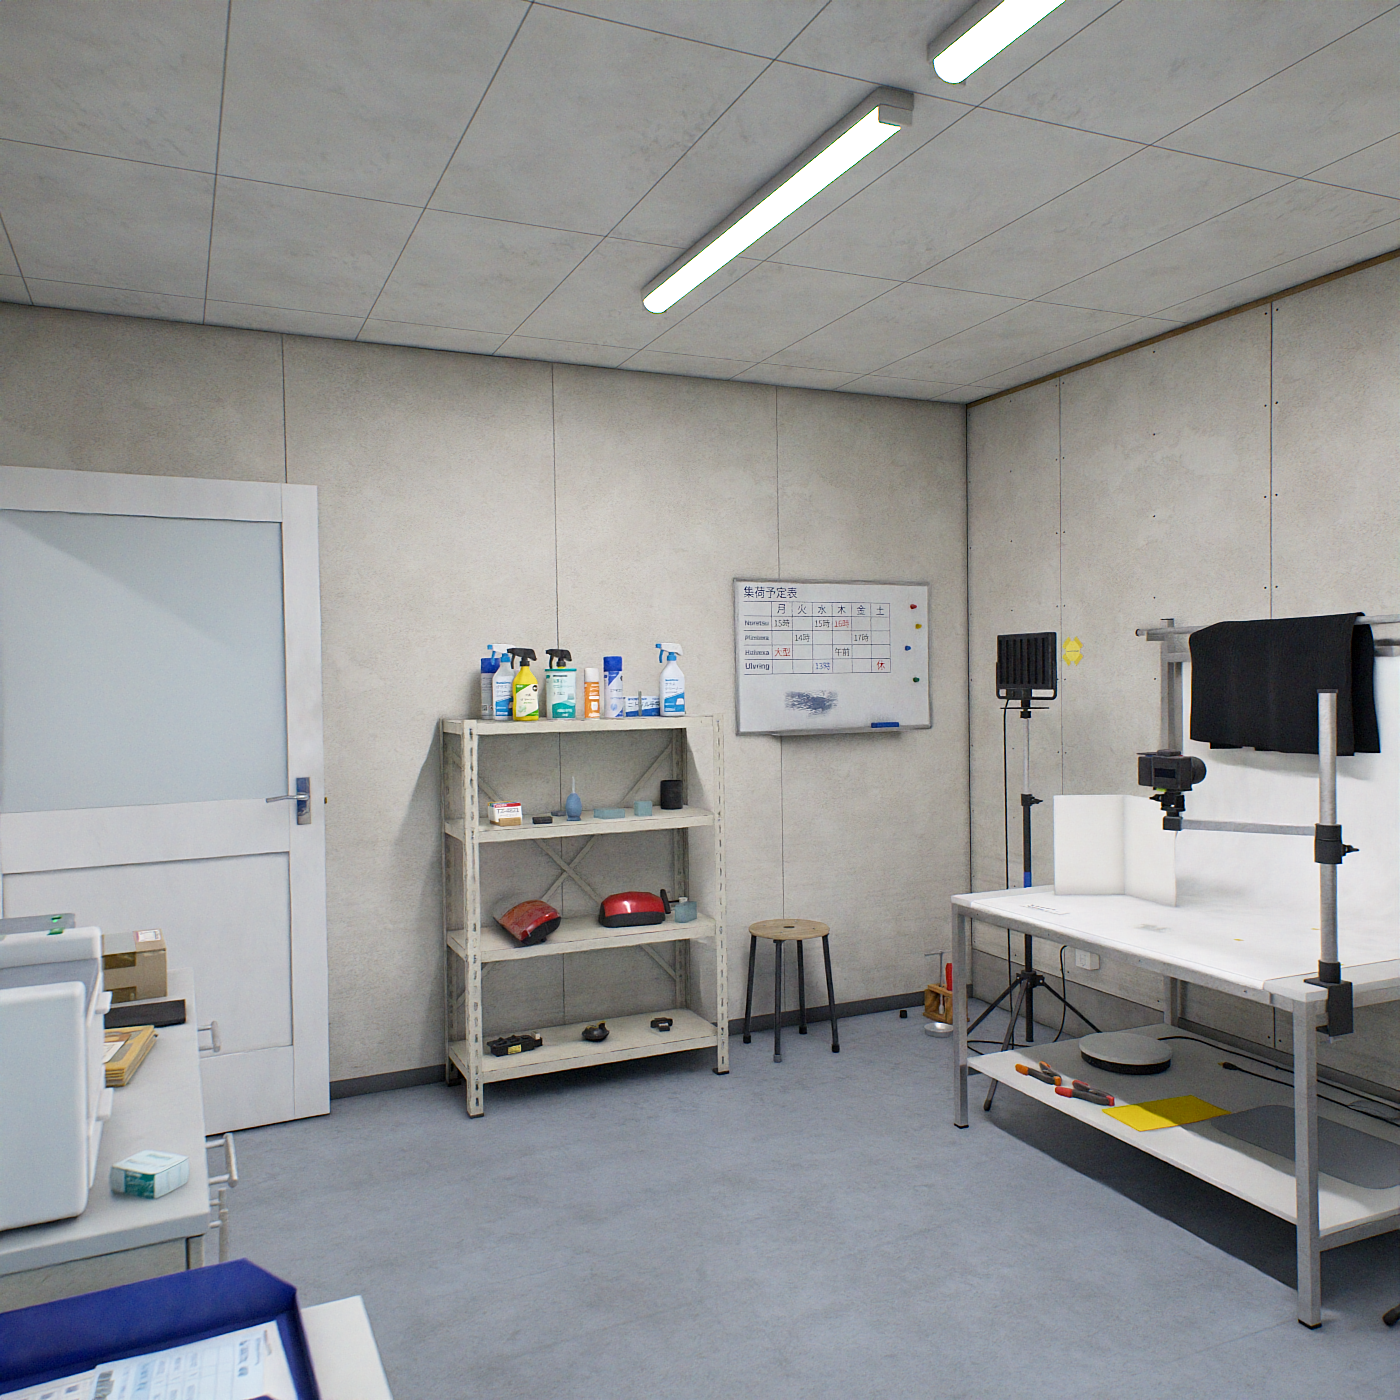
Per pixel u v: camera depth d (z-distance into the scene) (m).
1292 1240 2.823
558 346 3.931
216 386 3.670
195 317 3.586
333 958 3.838
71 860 3.375
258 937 3.615
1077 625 4.300
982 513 4.785
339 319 3.615
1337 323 3.338
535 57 2.118
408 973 3.940
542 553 4.114
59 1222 1.263
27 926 1.934
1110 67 2.191
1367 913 3.060
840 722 4.617
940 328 3.797
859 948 4.684
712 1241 2.840
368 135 2.410
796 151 2.506
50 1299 1.223
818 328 3.773
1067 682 4.354
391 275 3.230
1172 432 3.880
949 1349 2.382
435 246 3.020
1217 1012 3.769
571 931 3.927
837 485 4.613
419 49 2.089
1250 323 3.599
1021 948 4.627
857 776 4.670
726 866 4.431
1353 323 3.294
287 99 2.262
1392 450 3.197
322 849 3.682
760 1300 2.572
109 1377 1.109
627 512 4.245
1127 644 4.079
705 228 2.922
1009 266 3.234
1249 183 2.724
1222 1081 3.331
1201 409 3.771
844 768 4.644
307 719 3.657
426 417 3.940
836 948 4.639
